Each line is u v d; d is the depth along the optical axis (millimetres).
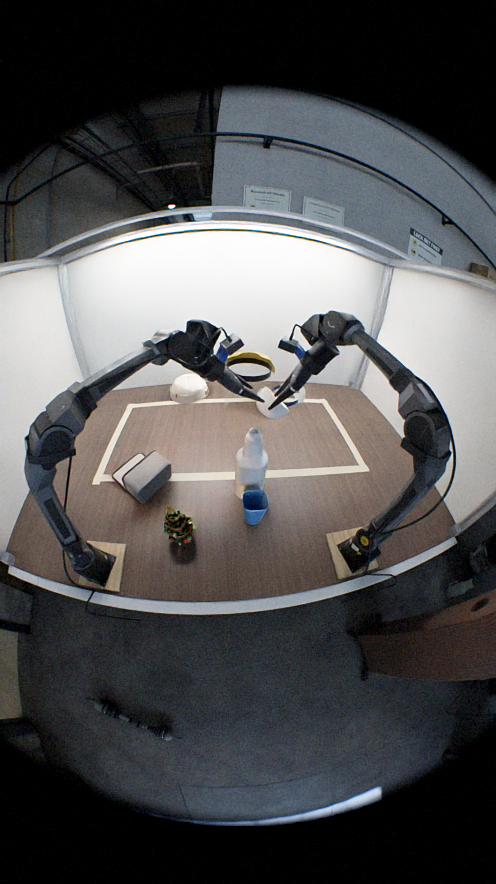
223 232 587
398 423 916
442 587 990
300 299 855
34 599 819
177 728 441
